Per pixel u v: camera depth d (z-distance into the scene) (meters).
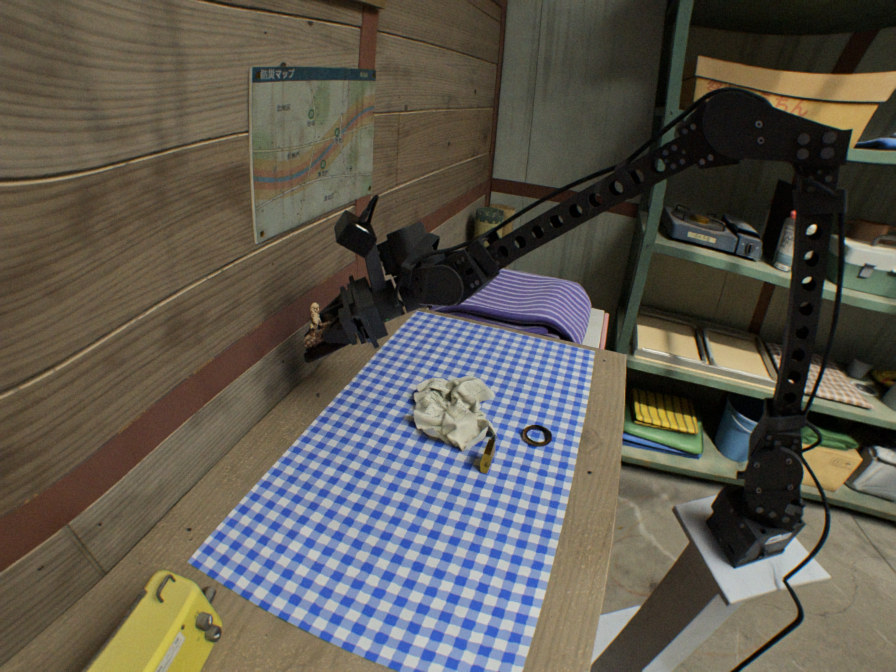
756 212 1.521
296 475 0.633
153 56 0.372
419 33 0.935
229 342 0.632
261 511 0.565
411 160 1.093
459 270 0.592
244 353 0.667
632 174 0.467
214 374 0.608
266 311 0.704
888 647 1.083
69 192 0.332
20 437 0.331
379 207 0.996
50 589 0.381
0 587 0.345
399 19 0.831
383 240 1.056
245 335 0.662
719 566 0.486
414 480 0.646
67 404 0.372
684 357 1.493
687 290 1.775
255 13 0.481
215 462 0.641
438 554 0.537
